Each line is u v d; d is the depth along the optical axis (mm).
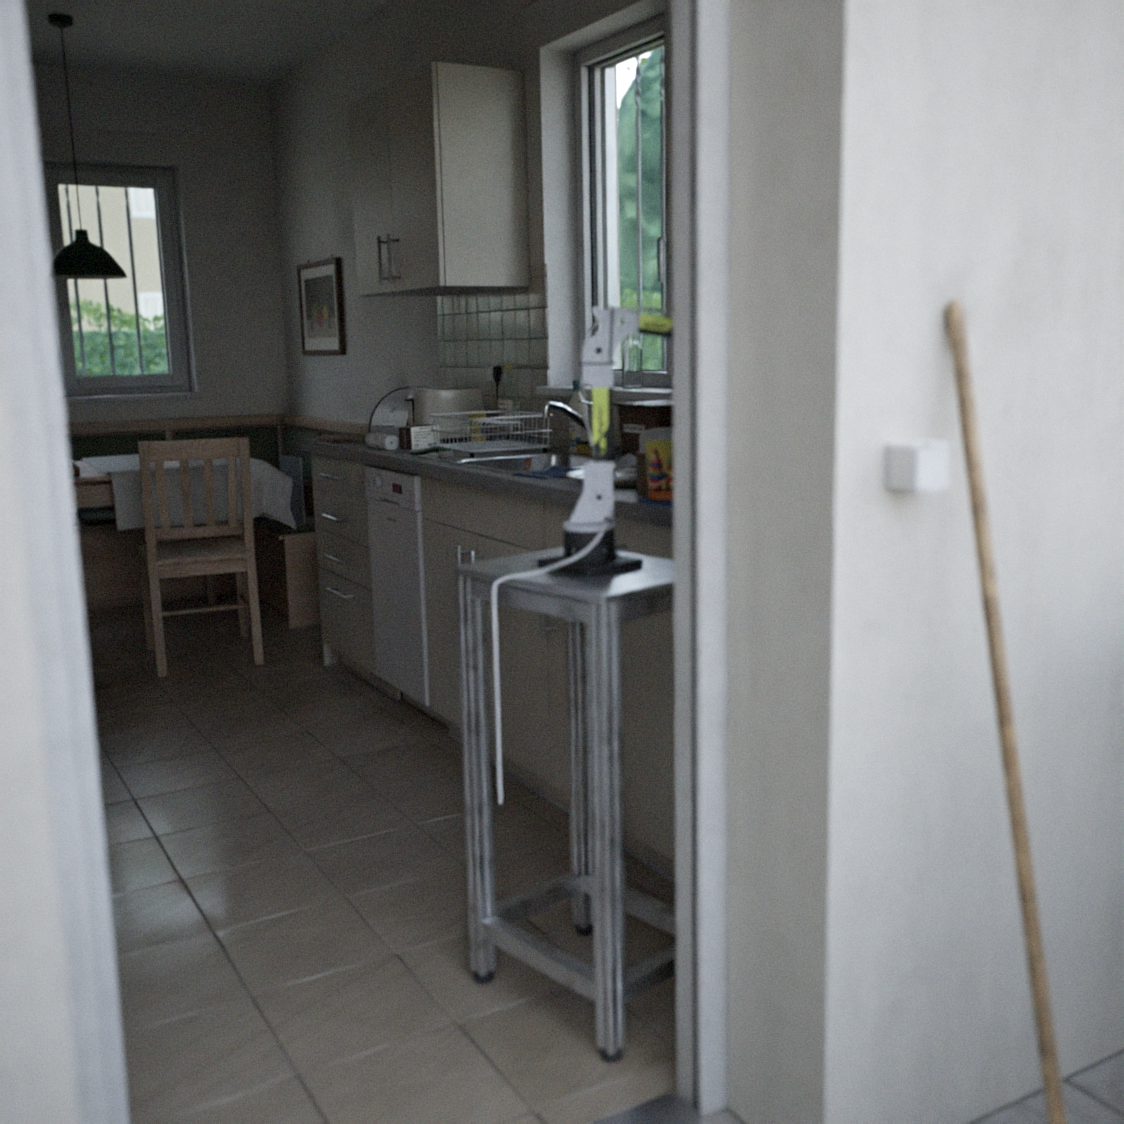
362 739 3859
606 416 2114
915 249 1604
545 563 2180
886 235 1575
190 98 6164
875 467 1625
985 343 1696
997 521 1763
